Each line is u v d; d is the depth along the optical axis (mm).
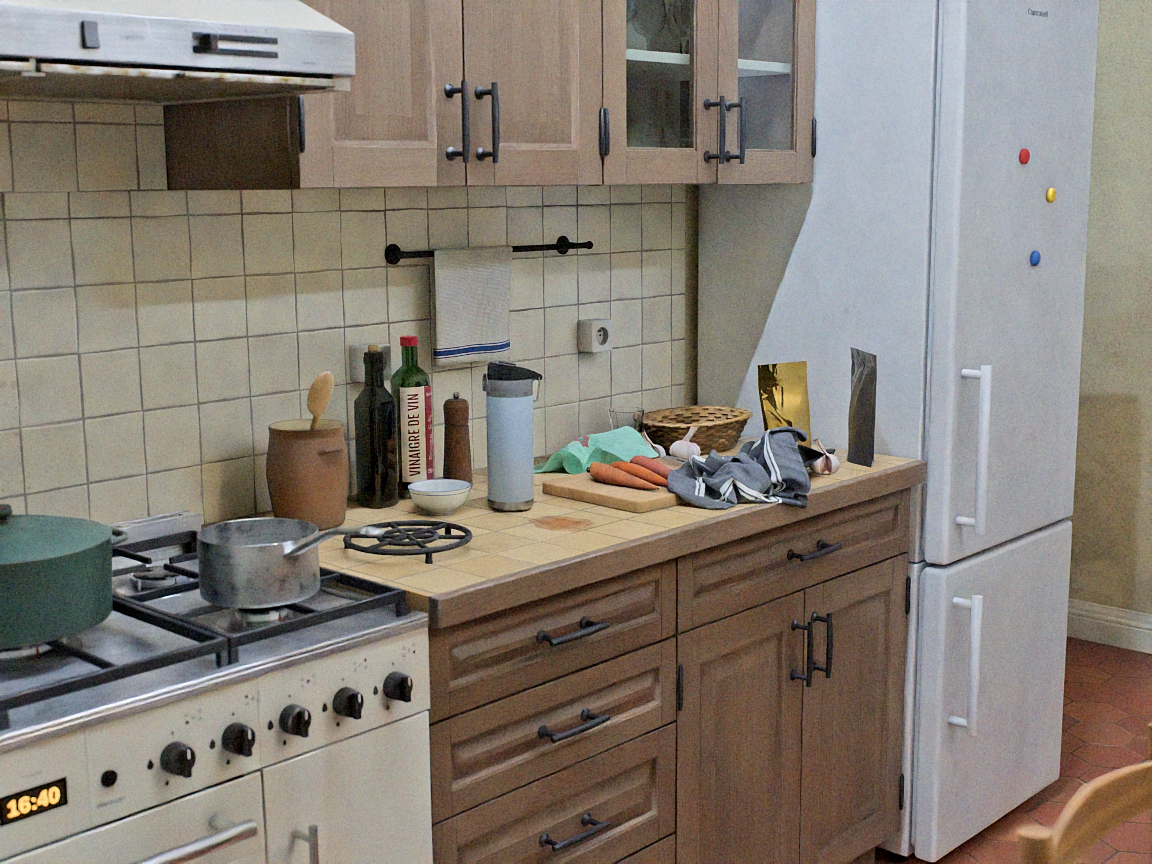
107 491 2296
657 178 2656
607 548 2249
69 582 1779
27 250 2156
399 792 1996
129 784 1685
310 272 2534
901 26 2857
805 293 3092
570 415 3061
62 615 1778
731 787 2608
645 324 3206
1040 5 2979
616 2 2524
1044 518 3264
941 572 2960
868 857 3117
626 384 3182
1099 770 3643
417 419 2588
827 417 3095
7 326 2147
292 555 1908
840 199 3003
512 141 2391
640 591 2366
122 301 2278
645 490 2568
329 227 2553
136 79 1760
